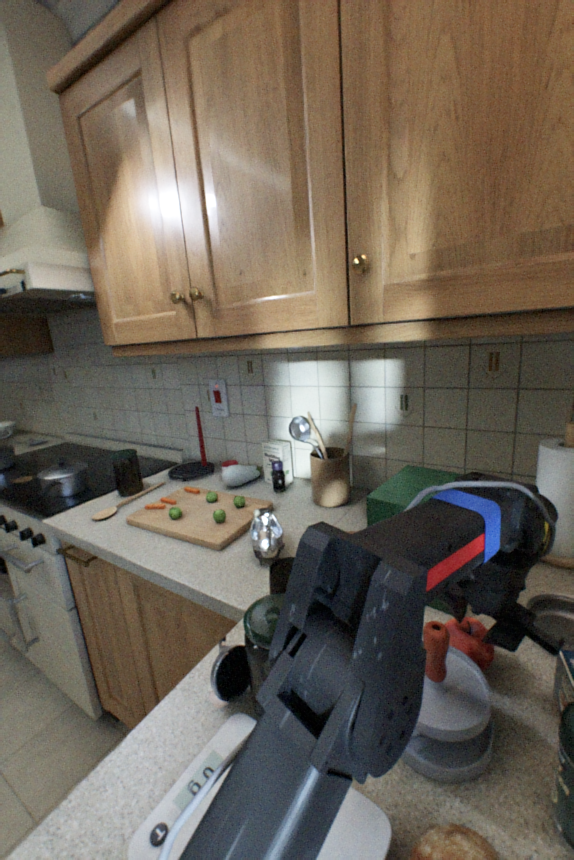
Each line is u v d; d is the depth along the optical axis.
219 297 0.937
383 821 0.368
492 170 0.576
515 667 0.541
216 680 0.495
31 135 1.329
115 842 0.381
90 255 1.171
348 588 0.247
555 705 0.484
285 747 0.210
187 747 0.466
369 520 0.709
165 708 0.519
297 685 0.230
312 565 0.246
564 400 0.852
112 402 1.862
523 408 0.900
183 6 0.793
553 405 0.866
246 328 0.907
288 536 0.942
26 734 1.409
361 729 0.197
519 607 0.464
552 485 0.743
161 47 0.846
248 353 1.318
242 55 0.749
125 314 1.157
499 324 0.638
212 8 0.759
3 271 1.076
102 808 0.411
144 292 1.077
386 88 0.632
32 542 1.173
